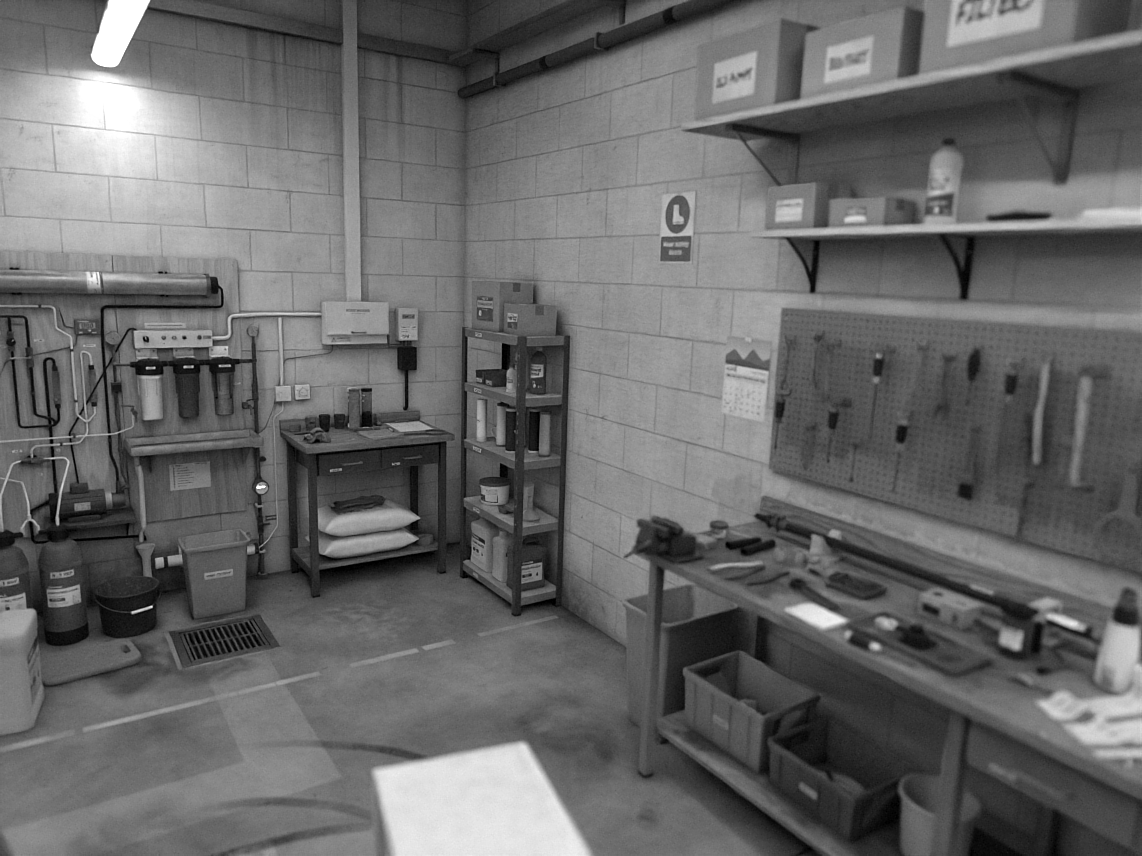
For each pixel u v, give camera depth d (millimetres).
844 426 2851
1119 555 2149
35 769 2960
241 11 4263
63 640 3905
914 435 2625
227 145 4382
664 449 3720
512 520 4461
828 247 2878
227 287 4489
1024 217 2136
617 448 4022
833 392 2879
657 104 3579
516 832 1583
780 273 3070
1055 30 1889
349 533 4708
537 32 4255
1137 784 1583
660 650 3164
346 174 4704
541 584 4567
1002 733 1856
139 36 4077
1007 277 2362
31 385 4037
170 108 4206
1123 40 1751
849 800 2381
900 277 2651
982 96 2257
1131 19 2054
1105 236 2140
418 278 5110
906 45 2236
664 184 3581
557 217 4313
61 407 4155
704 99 2858
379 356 5058
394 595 4648
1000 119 2344
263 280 4604
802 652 3123
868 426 2768
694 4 3248
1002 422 2324
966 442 2480
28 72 3859
